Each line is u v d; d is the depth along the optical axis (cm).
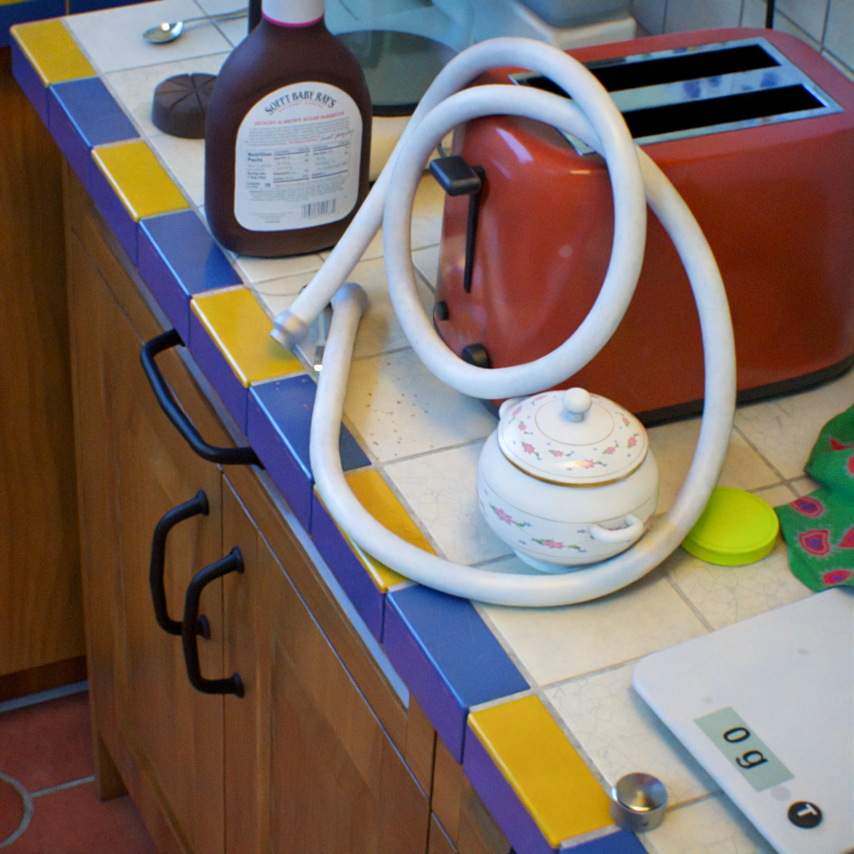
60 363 217.4
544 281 136.0
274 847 181.9
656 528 131.5
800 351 145.9
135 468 193.8
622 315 131.0
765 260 140.1
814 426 145.8
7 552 227.7
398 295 143.7
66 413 221.1
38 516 226.8
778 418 146.3
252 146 151.7
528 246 135.3
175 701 199.1
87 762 243.0
